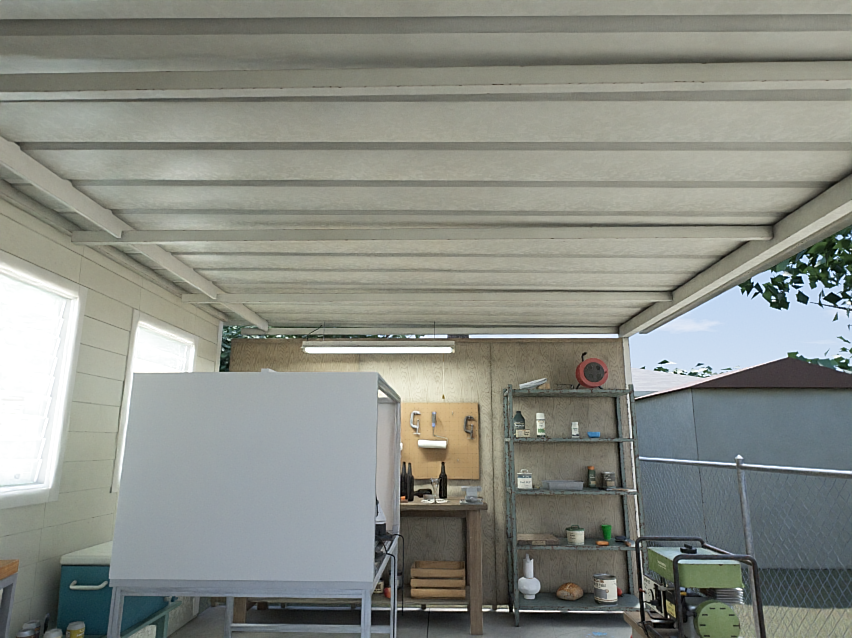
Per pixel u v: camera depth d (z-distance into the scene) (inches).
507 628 159.43
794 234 99.19
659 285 148.09
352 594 88.48
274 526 90.36
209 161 85.14
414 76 61.12
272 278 145.92
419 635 153.39
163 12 55.55
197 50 60.90
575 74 60.63
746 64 60.33
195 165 86.45
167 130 76.78
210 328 181.29
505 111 71.10
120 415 129.81
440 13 55.08
